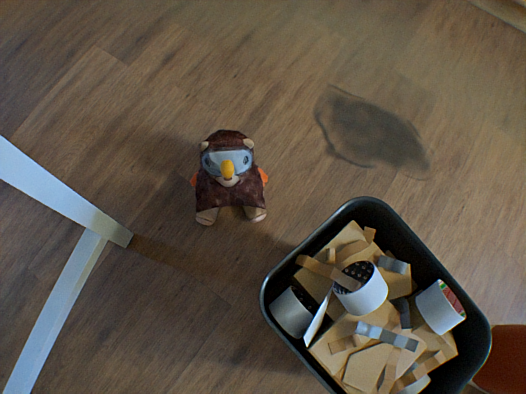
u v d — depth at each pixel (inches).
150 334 41.56
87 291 42.98
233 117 48.90
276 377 40.01
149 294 42.85
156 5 54.76
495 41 52.70
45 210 45.86
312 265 25.46
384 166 46.71
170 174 46.87
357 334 23.02
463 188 45.71
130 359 40.75
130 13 54.46
